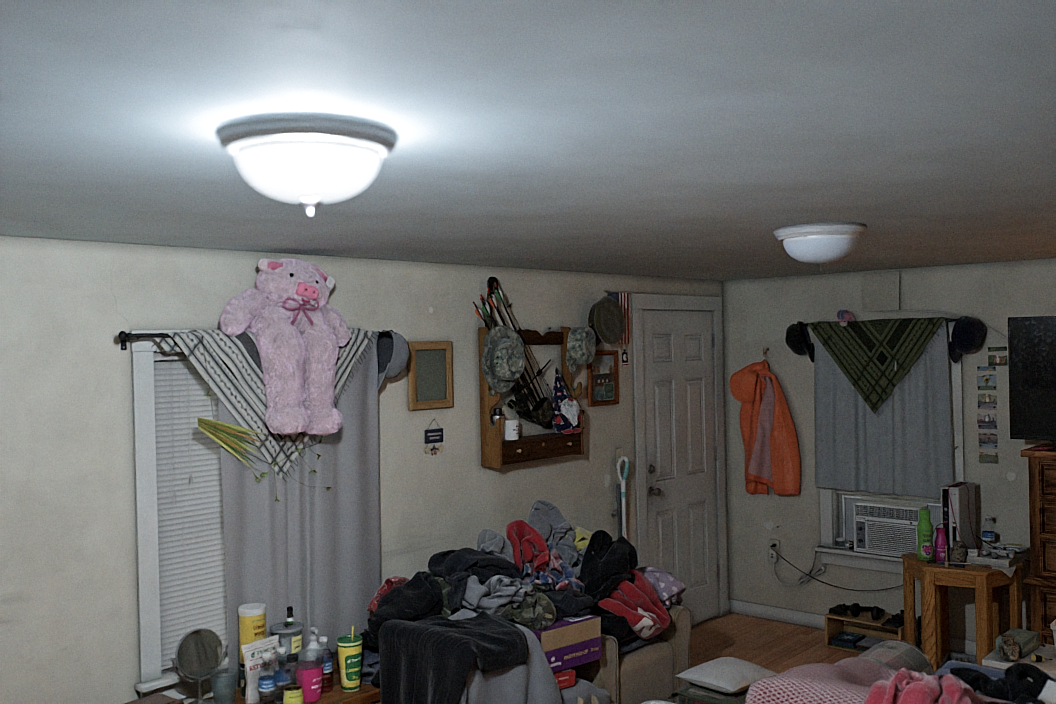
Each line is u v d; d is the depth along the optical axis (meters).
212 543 3.922
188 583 3.848
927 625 5.249
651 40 1.334
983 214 3.357
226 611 3.971
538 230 3.523
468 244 3.953
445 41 1.318
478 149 2.047
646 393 6.084
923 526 5.380
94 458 3.548
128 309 3.648
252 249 3.959
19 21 1.201
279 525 3.989
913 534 5.880
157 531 3.704
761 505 6.610
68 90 1.519
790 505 6.470
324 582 4.134
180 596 3.822
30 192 2.444
